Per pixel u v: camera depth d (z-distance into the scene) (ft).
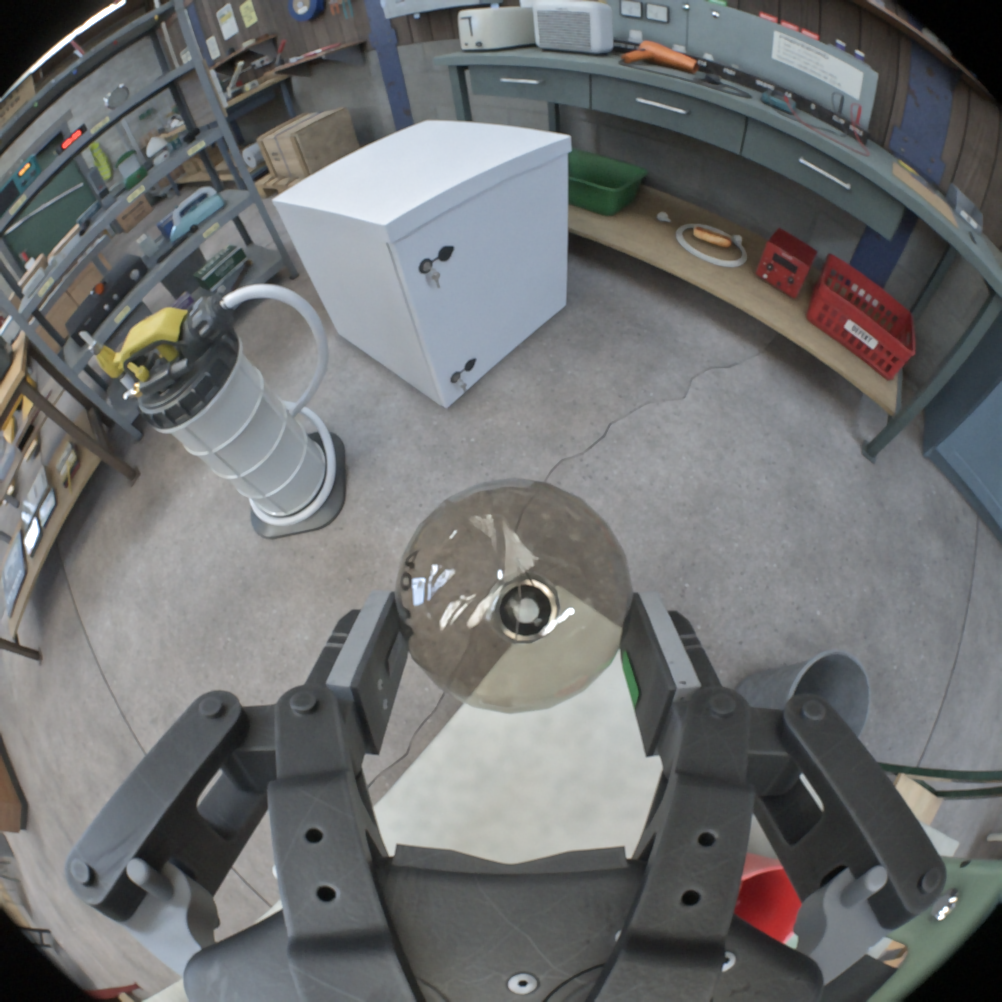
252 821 0.197
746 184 3.977
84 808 2.682
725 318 4.625
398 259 2.668
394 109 5.958
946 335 3.109
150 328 2.003
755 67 2.048
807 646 3.128
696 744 0.193
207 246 6.929
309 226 3.095
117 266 3.643
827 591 3.287
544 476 3.997
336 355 4.861
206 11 2.873
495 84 2.979
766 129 1.964
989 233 1.399
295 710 0.214
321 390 4.666
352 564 3.830
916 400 2.752
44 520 3.668
